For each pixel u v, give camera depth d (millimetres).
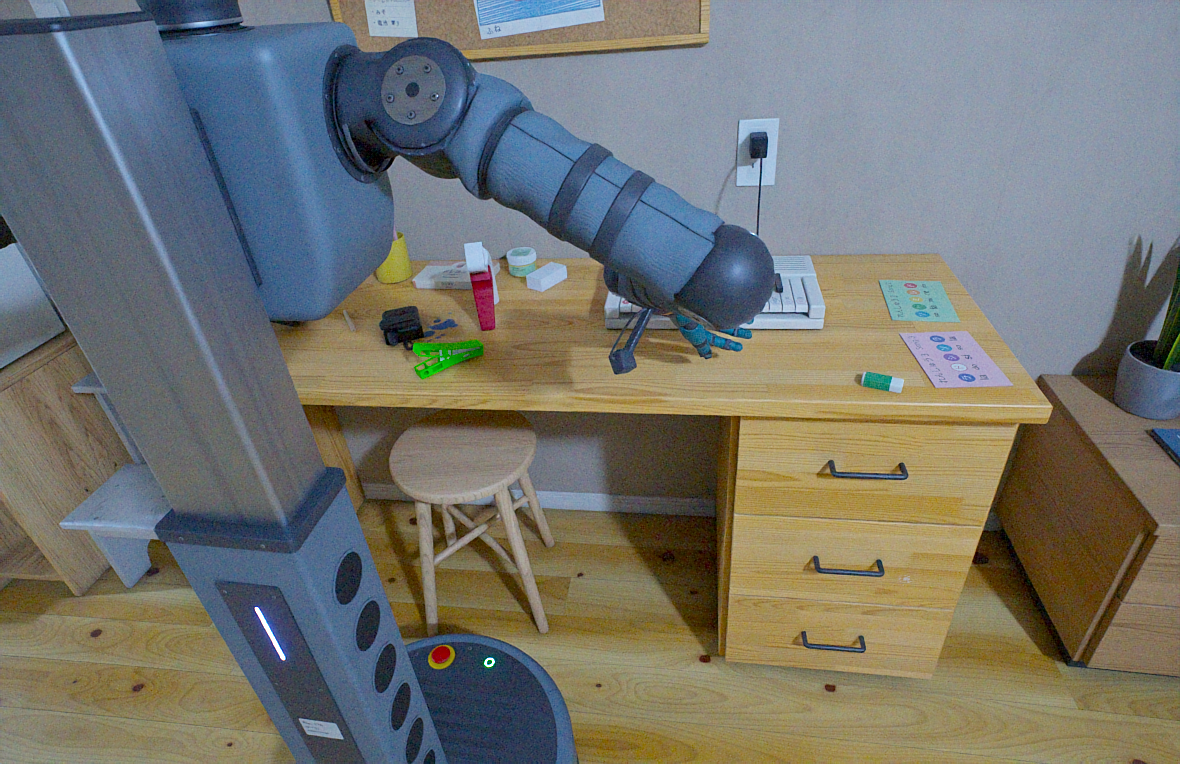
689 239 489
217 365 489
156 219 432
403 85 504
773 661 1279
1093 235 1202
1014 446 1468
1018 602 1430
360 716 708
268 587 602
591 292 1233
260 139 480
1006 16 1044
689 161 1238
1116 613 1144
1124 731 1199
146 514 1519
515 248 1333
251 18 1217
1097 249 1214
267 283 550
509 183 506
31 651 1533
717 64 1141
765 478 1035
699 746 1228
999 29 1054
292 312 562
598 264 1338
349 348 1126
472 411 1446
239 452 531
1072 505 1252
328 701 698
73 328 488
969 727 1220
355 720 715
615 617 1480
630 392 949
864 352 988
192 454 543
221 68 457
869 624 1181
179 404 513
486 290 1127
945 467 972
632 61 1159
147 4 498
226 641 672
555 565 1619
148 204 425
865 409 891
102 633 1557
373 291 1317
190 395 505
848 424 957
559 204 499
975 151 1155
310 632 634
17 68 383
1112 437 1185
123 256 443
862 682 1307
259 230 523
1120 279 1237
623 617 1478
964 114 1126
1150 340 1240
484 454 1318
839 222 1257
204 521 588
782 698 1292
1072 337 1311
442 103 499
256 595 612
